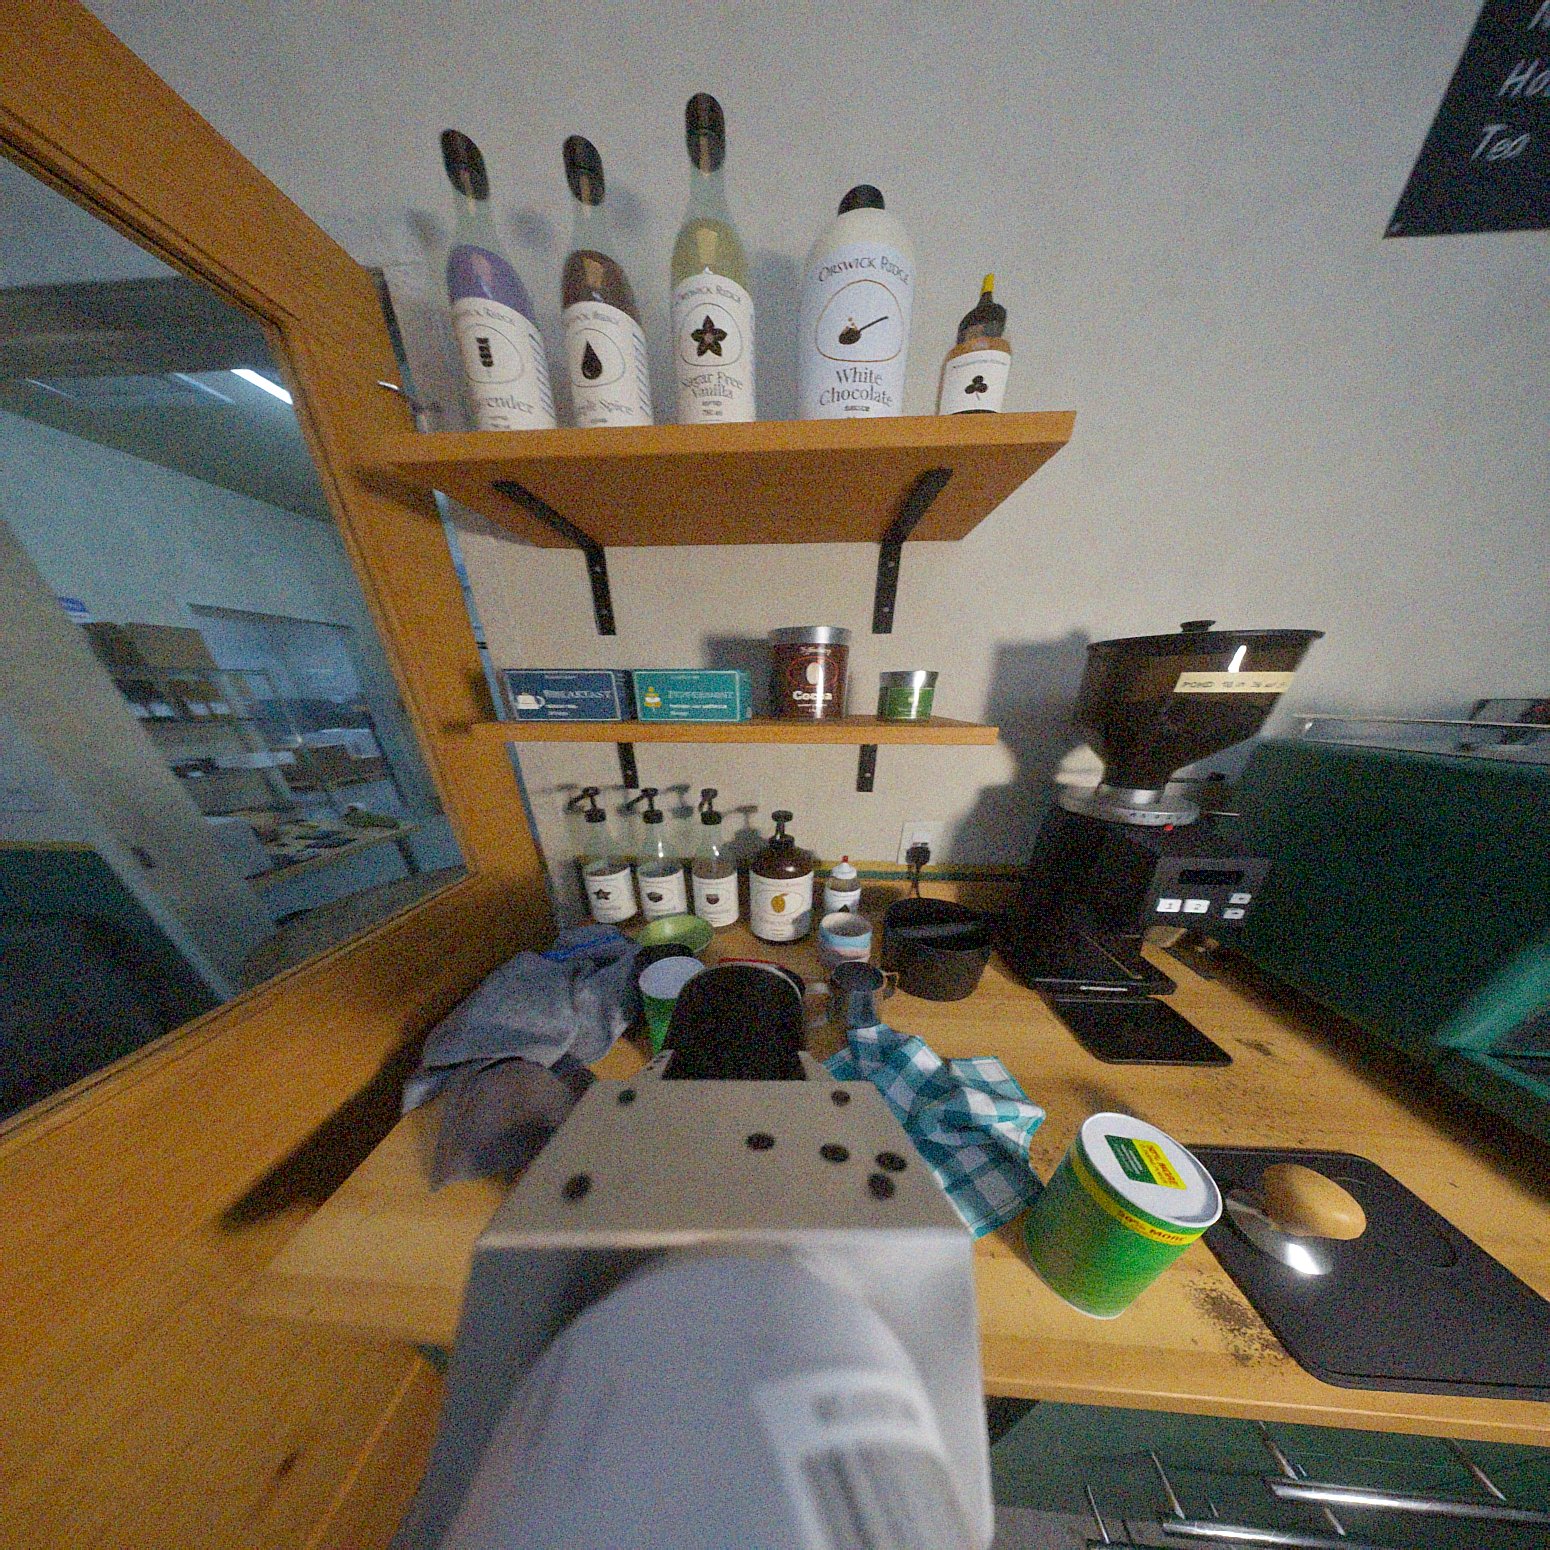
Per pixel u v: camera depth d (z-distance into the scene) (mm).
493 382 395
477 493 428
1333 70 389
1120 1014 561
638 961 542
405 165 447
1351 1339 280
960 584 588
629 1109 135
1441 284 442
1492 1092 384
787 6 391
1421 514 526
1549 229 422
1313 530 539
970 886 785
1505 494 513
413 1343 437
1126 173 422
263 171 455
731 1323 65
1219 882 441
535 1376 68
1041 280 457
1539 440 490
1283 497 526
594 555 590
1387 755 462
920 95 408
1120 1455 405
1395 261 437
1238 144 410
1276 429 499
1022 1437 397
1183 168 419
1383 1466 371
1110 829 510
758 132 424
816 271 358
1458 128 398
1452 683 607
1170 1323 289
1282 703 632
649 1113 133
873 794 735
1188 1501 475
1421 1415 253
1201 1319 291
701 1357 61
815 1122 131
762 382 507
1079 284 457
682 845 805
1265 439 503
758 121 421
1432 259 435
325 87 427
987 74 401
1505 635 577
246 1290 305
